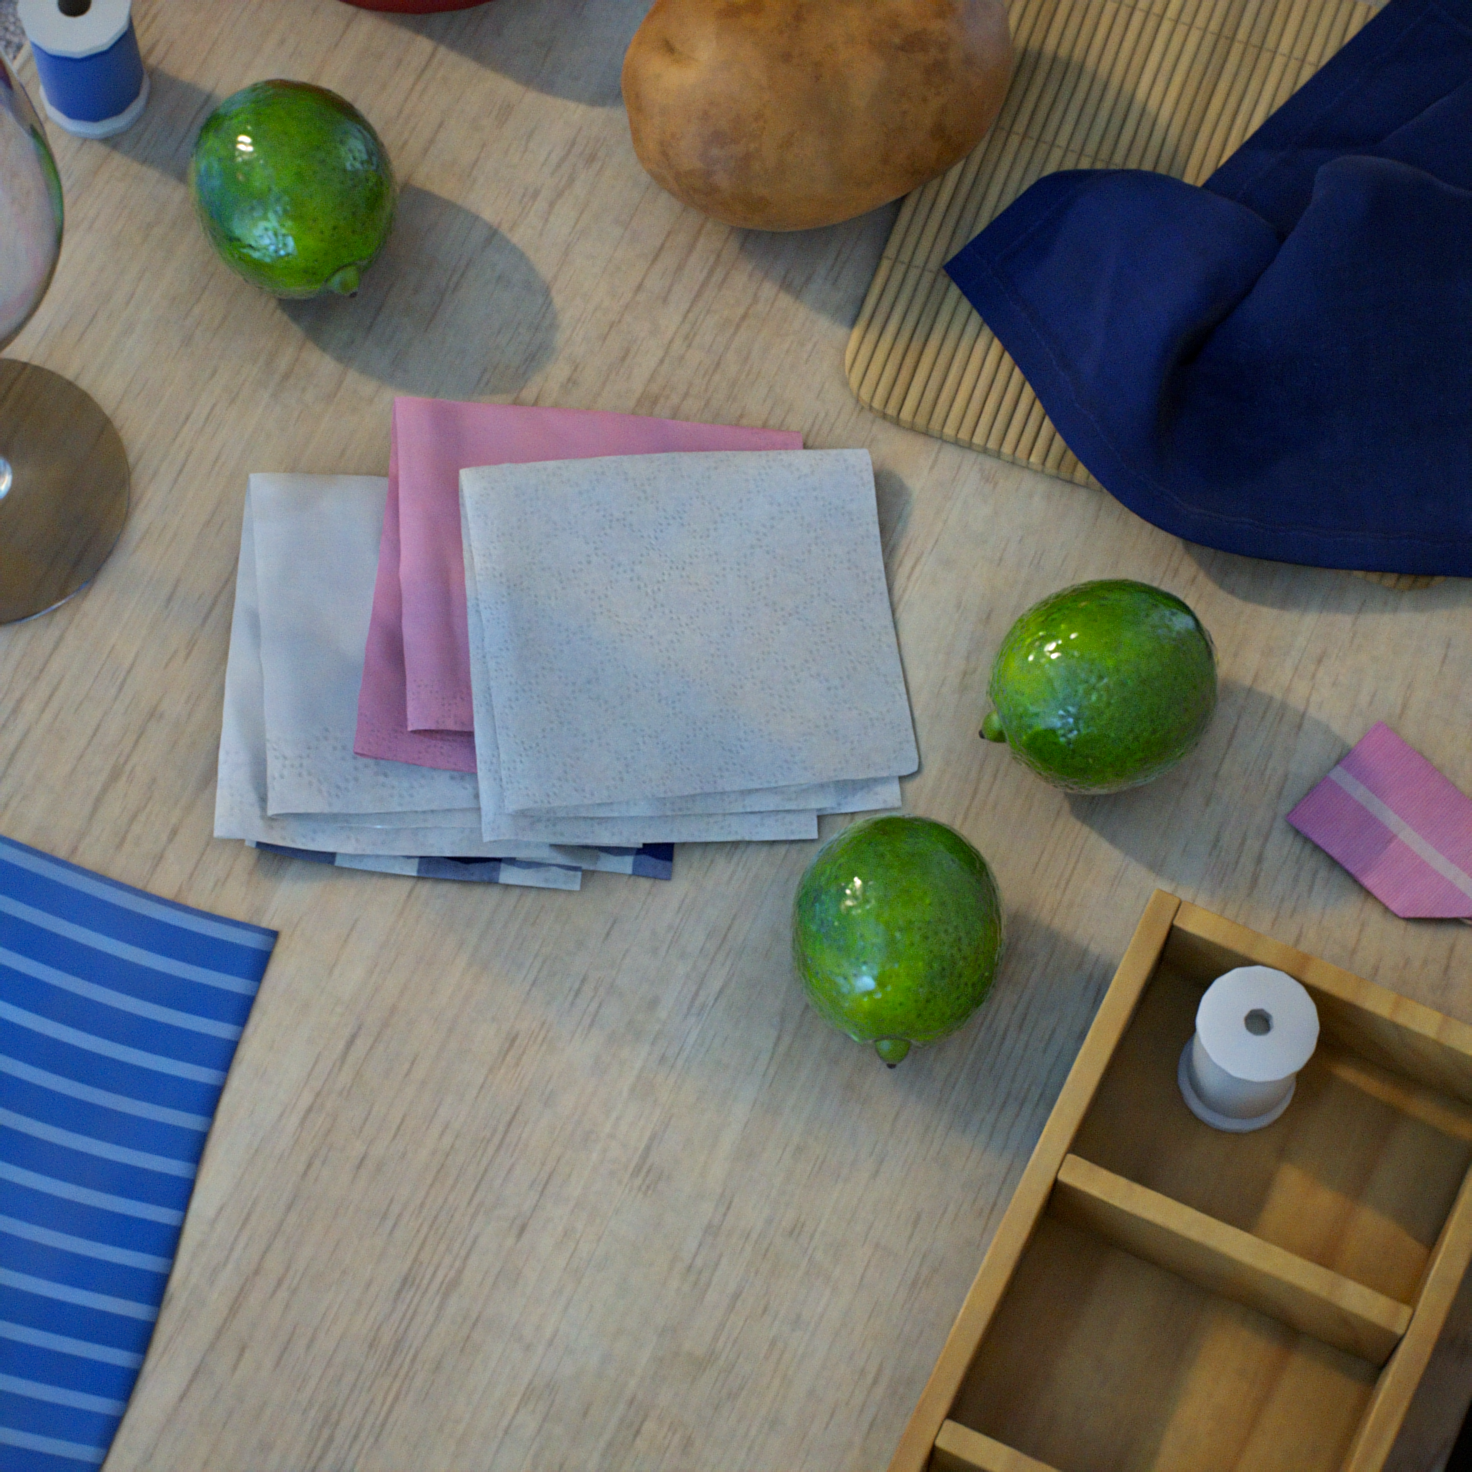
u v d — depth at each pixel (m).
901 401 1.085
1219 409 1.084
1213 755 1.054
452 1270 1.002
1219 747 1.055
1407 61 1.123
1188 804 1.049
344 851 1.034
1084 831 1.046
